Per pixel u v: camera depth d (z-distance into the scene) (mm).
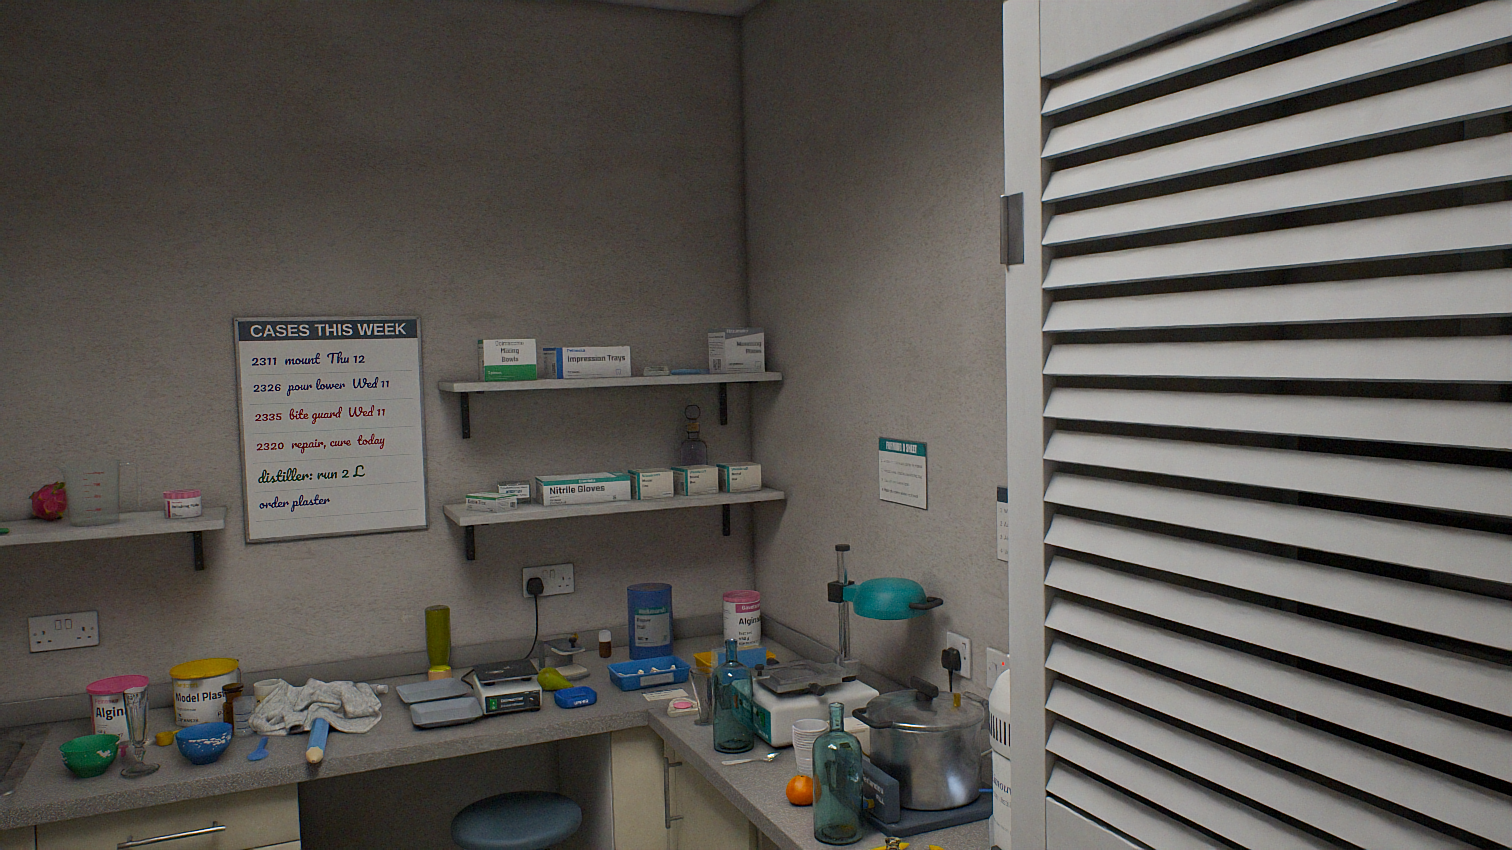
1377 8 780
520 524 3210
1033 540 1157
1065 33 1074
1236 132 909
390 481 3051
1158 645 1010
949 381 2462
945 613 2522
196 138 2833
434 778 3149
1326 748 855
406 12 3017
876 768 2074
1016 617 1190
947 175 2430
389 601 3077
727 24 3383
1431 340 767
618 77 3258
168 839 2340
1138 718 1044
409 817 3127
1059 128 1107
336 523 3001
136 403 2810
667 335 3357
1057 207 1182
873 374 2765
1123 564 1242
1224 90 914
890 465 2705
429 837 3152
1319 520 852
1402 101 774
